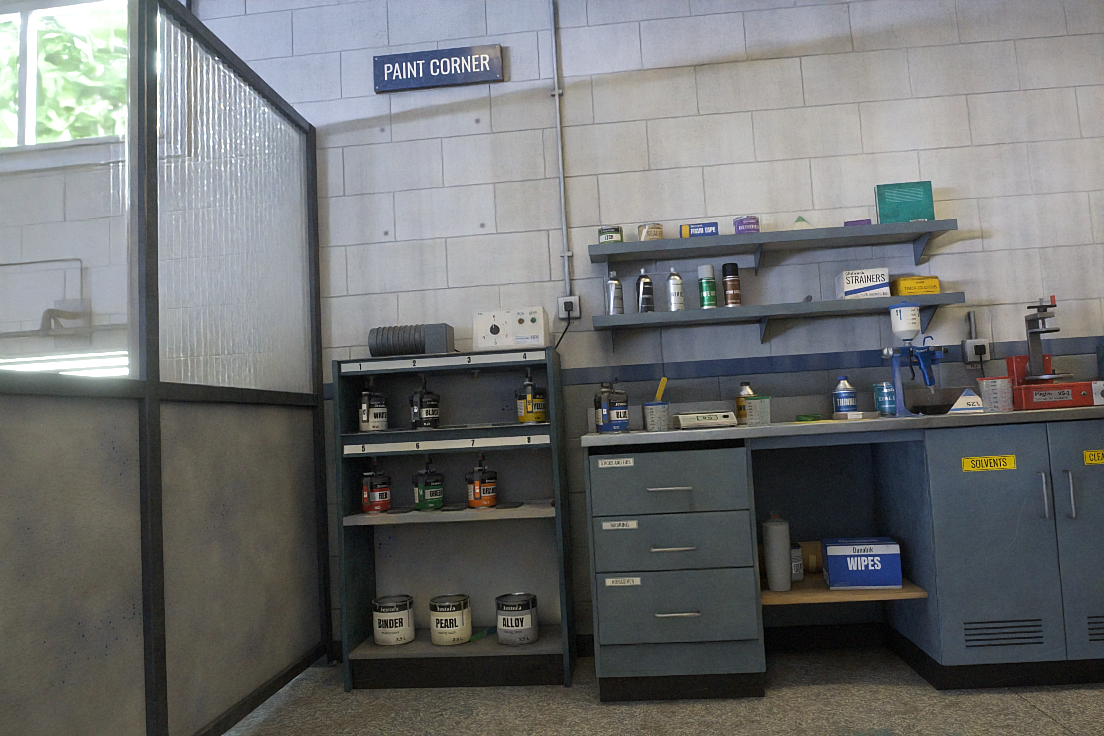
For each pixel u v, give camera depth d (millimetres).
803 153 3165
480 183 3278
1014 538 2428
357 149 3337
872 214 3122
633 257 3132
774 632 3031
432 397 2969
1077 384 2576
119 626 1905
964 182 3099
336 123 3355
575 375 3182
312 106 3371
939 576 2441
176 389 2191
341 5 3395
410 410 3215
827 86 3176
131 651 1944
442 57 3294
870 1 3188
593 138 3248
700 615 2498
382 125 3336
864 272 2937
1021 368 2825
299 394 3036
